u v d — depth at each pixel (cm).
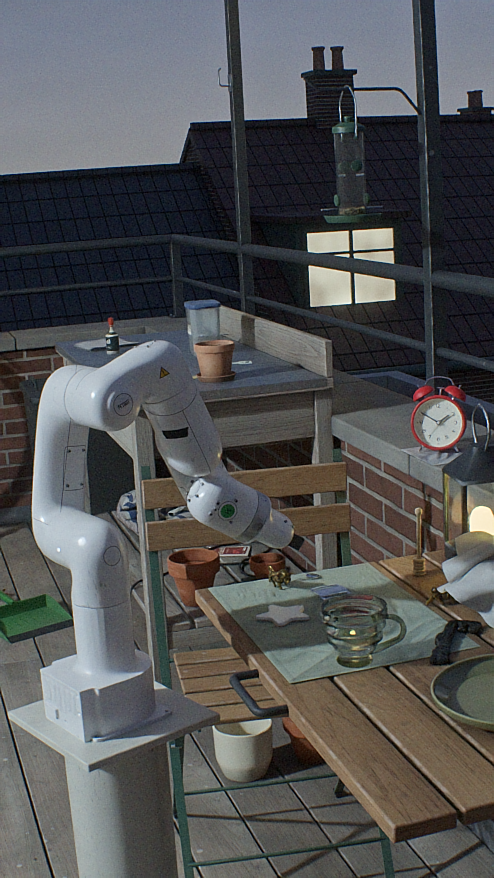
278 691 149.6
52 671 160.7
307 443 320.4
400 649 159.5
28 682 334.1
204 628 294.7
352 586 185.1
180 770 226.5
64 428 162.9
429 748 131.4
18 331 500.2
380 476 273.8
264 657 160.2
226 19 396.5
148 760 159.8
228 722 203.2
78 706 154.7
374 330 310.2
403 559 196.5
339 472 238.9
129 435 288.4
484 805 118.5
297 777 252.5
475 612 171.1
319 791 265.5
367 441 272.5
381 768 127.7
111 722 156.3
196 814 258.3
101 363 332.0
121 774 158.2
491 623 165.7
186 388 159.5
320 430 293.4
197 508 166.6
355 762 129.5
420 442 248.9
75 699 155.0
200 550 310.1
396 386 731.8
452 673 147.6
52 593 407.5
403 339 292.9
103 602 156.3
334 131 259.7
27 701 321.5
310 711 143.0
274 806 260.1
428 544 252.2
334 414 295.1
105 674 158.1
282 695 148.3
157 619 234.5
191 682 218.6
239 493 167.6
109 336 347.2
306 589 185.0
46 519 163.1
